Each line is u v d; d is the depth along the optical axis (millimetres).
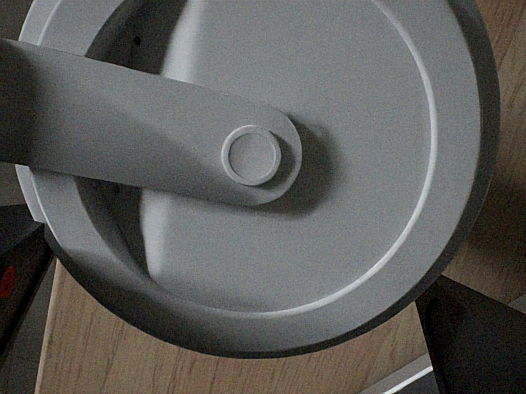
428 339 110
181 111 77
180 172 80
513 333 89
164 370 264
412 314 252
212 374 264
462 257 242
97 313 253
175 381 266
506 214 235
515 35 209
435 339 108
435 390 250
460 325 98
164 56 80
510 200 232
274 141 77
